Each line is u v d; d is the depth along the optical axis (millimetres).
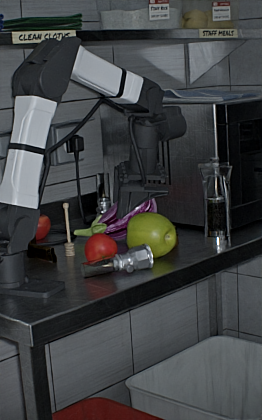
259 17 2115
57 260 1486
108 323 2003
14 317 1155
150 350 2142
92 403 1819
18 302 1229
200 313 2303
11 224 1264
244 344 2134
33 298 1247
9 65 1690
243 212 1622
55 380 1876
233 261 1499
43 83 1266
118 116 1769
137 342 2097
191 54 2138
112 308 1250
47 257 1472
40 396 1178
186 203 1669
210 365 2182
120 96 1416
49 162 1309
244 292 2336
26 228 1276
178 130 1527
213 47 2078
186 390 2102
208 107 1578
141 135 1477
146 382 1972
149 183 1738
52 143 1750
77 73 1339
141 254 1360
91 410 1820
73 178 1867
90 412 1819
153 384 1994
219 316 2278
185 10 2131
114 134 1789
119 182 1504
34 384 1168
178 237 1615
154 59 2050
